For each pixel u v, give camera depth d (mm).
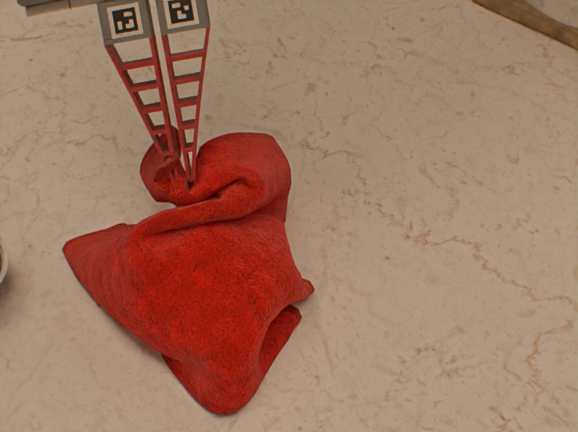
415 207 584
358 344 518
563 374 498
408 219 577
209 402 484
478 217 576
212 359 475
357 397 495
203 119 646
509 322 523
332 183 600
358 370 507
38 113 658
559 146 615
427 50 687
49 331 531
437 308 532
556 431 475
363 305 536
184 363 499
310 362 511
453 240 565
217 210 488
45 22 733
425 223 575
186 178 496
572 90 653
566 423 478
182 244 484
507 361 506
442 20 712
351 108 647
